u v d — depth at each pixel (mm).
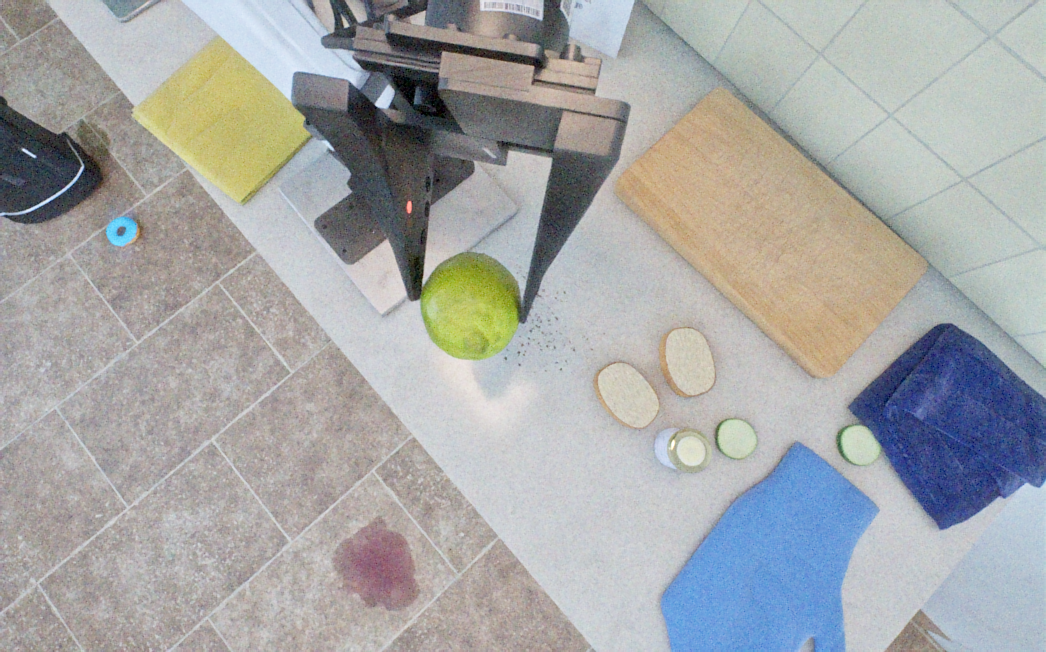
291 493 1351
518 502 492
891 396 504
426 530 1339
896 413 495
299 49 322
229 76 570
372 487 1359
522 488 495
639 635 470
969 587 1000
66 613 1280
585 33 586
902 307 542
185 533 1325
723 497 497
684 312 536
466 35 134
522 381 517
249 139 556
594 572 481
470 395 513
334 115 145
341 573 1313
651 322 532
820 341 510
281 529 1334
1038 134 396
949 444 493
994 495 493
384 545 1329
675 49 602
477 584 1315
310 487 1355
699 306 537
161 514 1333
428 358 520
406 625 1293
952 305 544
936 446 492
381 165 173
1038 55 363
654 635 471
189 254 1482
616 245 549
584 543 486
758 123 559
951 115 434
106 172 1529
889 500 500
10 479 1343
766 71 546
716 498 497
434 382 515
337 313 527
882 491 502
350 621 1290
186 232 1496
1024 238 457
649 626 472
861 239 533
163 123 554
